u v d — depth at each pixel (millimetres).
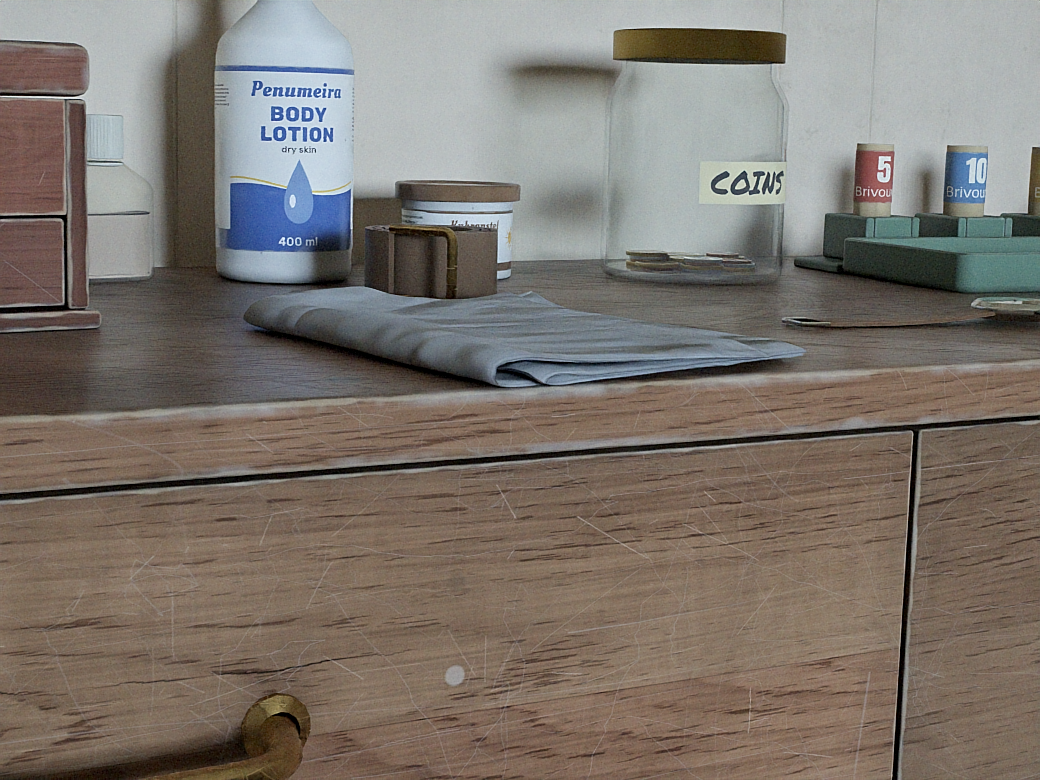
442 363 595
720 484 639
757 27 1166
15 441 506
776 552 656
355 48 1037
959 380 670
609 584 623
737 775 663
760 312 828
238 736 566
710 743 655
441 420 569
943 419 670
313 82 886
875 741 693
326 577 572
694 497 635
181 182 1001
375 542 578
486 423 577
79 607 535
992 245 1089
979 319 821
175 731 555
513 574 604
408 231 813
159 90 987
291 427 545
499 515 598
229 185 899
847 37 1202
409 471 580
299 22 890
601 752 633
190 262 1010
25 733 533
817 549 665
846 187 1220
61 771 540
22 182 682
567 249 1124
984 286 947
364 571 578
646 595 632
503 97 1087
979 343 730
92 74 968
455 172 1080
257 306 710
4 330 683
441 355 596
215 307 791
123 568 539
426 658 593
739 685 657
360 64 1040
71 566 532
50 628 531
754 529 650
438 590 592
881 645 687
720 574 646
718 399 619
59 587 531
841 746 685
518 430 583
